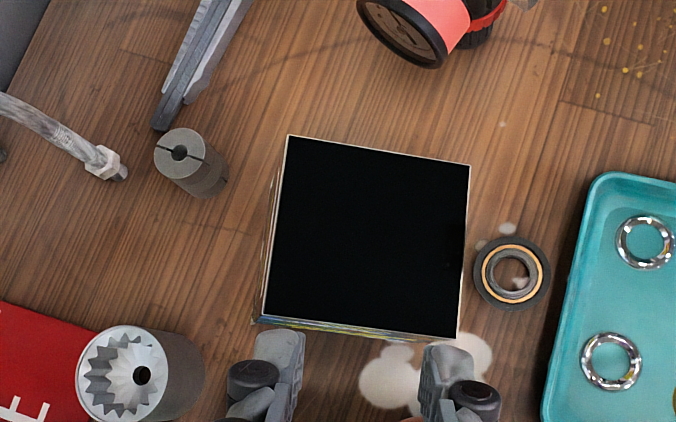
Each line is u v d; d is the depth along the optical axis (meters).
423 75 0.355
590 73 0.342
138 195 0.363
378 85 0.358
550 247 0.325
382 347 0.325
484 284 0.319
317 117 0.359
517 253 0.320
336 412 0.321
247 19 0.379
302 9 0.375
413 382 0.319
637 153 0.329
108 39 0.389
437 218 0.275
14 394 0.344
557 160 0.334
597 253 0.317
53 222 0.367
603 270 0.315
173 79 0.366
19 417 0.341
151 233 0.357
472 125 0.345
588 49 0.345
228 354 0.336
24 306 0.358
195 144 0.325
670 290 0.308
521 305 0.313
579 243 0.306
